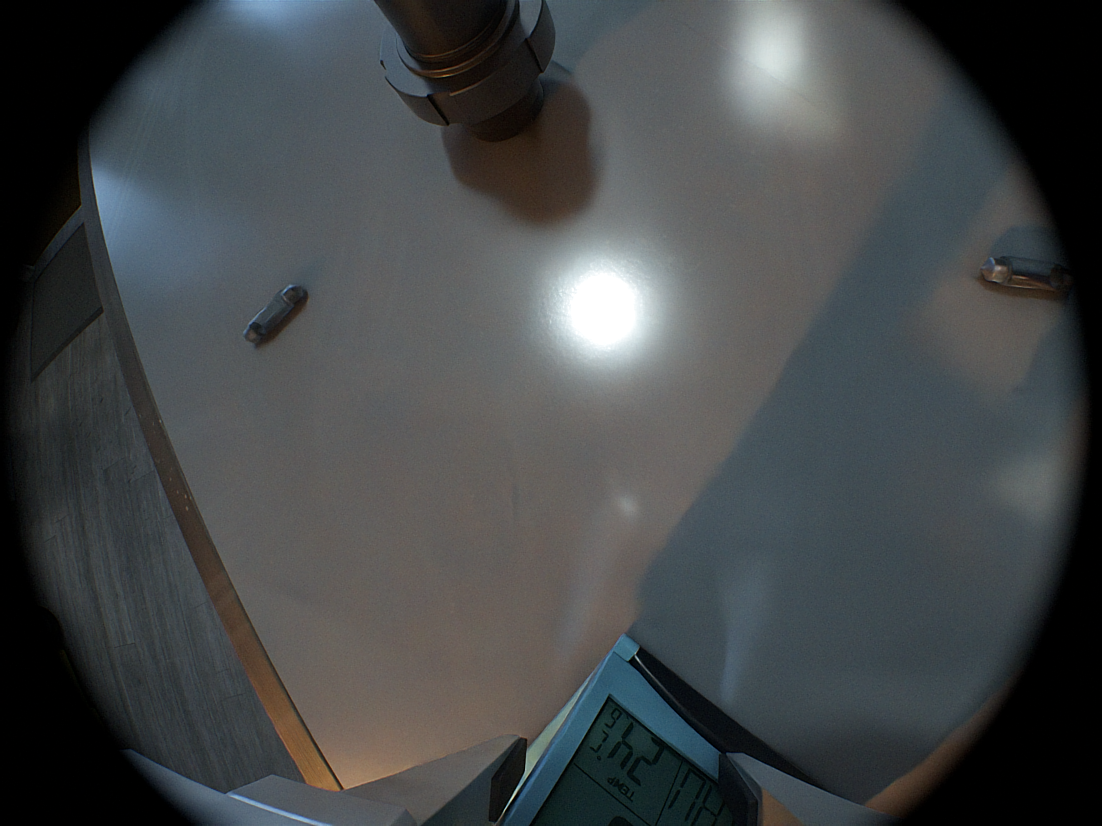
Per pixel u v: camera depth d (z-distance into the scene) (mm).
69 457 1574
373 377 170
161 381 205
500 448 154
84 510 1514
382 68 186
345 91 190
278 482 178
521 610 147
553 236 156
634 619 137
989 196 119
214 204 207
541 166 160
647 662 129
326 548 169
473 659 149
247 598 178
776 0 142
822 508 126
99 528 1476
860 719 117
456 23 115
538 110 161
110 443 1490
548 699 141
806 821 61
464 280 164
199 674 1277
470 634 151
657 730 117
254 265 194
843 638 121
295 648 169
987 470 114
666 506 138
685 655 132
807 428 129
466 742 147
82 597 1492
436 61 127
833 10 136
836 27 135
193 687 1282
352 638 163
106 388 1526
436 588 155
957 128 122
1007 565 110
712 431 136
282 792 52
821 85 136
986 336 117
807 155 135
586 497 144
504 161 164
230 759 1221
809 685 122
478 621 150
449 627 153
